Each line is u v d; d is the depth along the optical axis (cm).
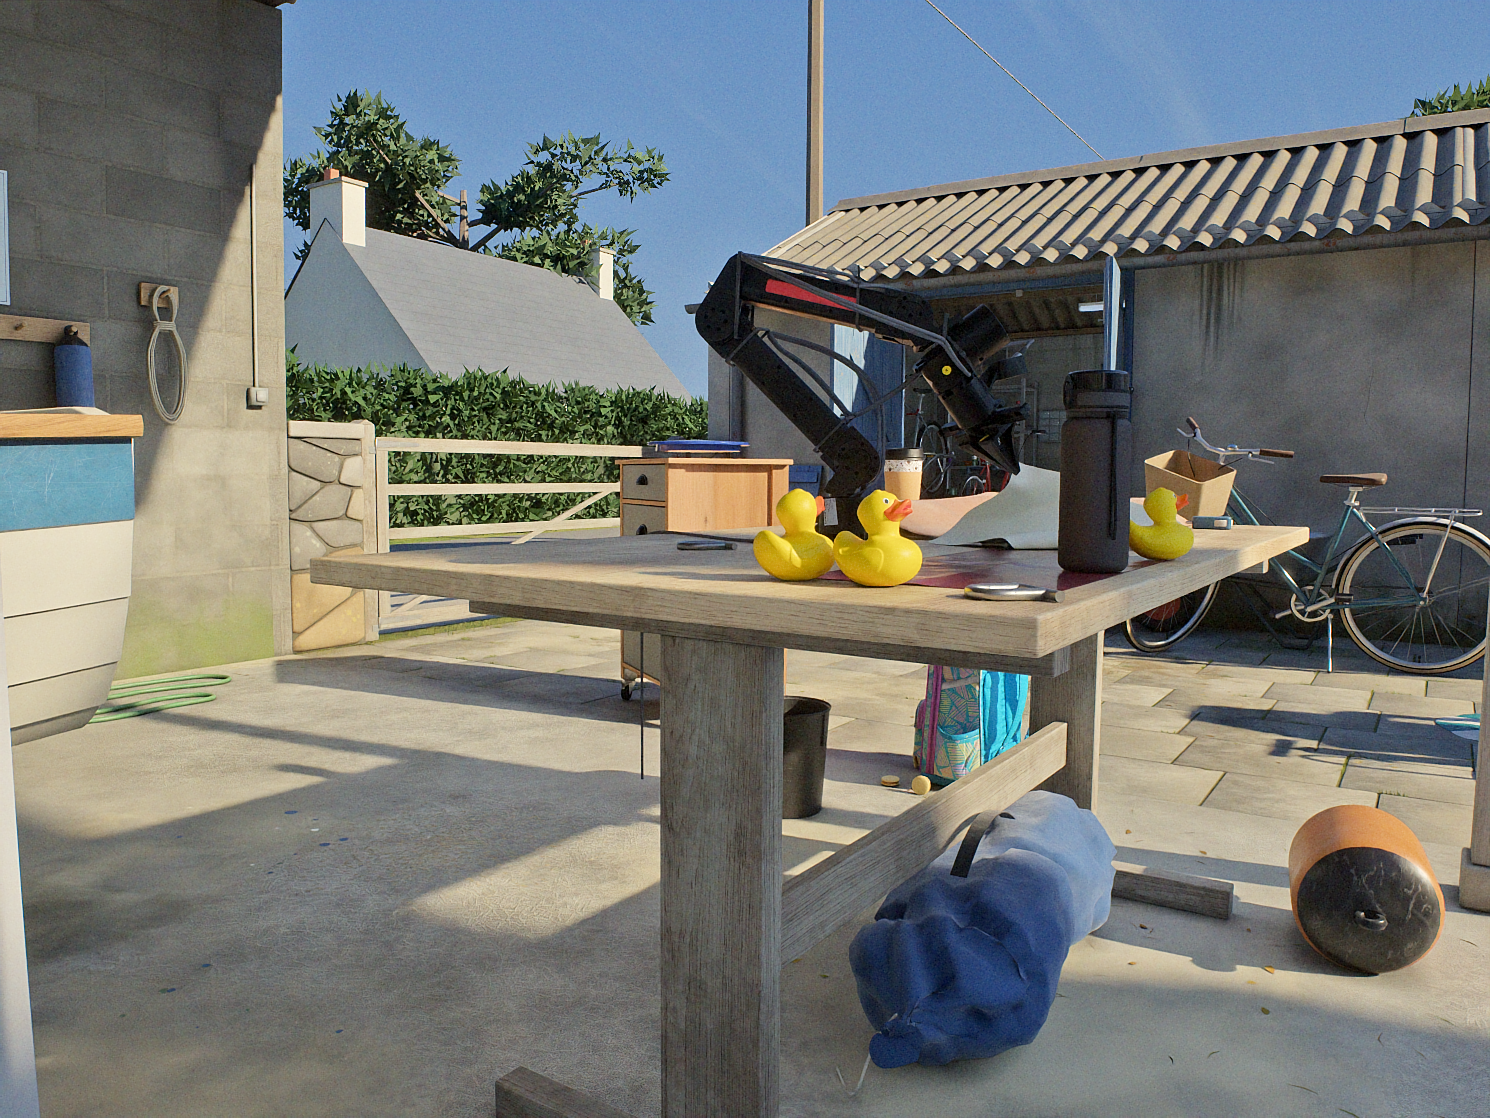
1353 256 557.5
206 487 461.7
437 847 244.1
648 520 374.6
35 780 290.7
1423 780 298.8
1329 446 570.2
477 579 105.9
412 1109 141.9
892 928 155.8
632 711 387.2
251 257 473.1
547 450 642.4
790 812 266.2
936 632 78.6
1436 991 174.1
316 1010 168.1
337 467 517.2
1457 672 467.6
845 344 662.5
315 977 179.4
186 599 456.6
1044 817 188.0
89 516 143.6
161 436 443.9
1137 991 176.2
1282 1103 143.0
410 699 404.2
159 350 441.2
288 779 296.5
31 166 395.4
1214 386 601.5
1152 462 495.3
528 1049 157.8
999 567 110.1
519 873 228.7
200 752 323.7
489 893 217.5
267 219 478.4
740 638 112.2
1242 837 252.3
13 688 141.8
